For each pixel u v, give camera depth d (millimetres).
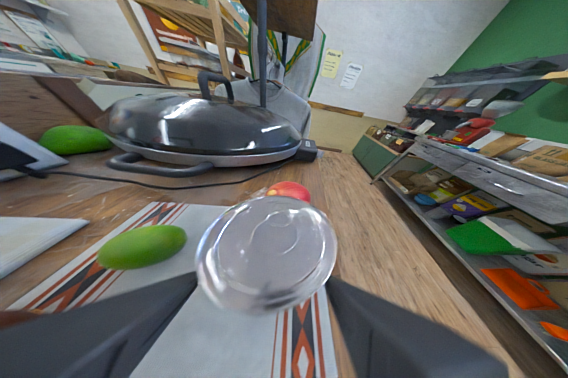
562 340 529
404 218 1308
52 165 189
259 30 365
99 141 228
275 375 85
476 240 784
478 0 1217
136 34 605
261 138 228
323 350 97
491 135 911
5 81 197
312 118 2173
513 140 786
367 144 2163
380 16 1308
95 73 1391
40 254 114
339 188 1559
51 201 153
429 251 1023
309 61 771
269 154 244
